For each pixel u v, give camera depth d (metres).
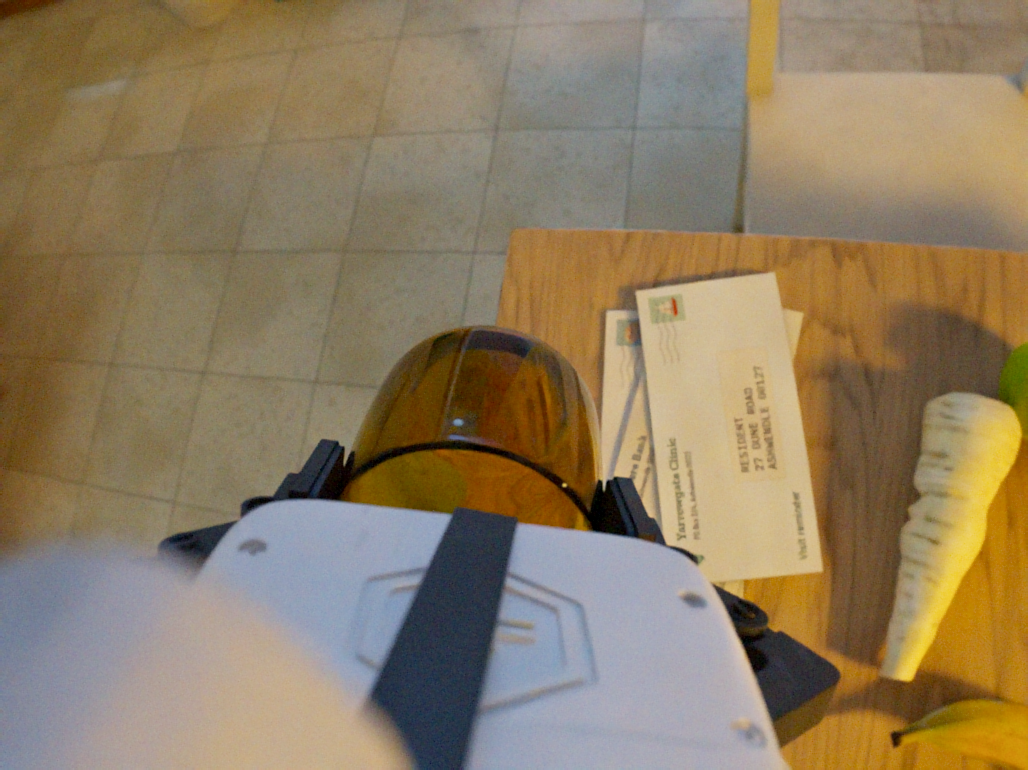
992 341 0.458
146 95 1.886
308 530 0.132
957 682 0.410
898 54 1.314
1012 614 0.411
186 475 1.499
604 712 0.094
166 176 1.764
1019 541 0.421
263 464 1.452
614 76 1.474
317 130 1.656
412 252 1.488
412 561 0.126
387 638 0.105
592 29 1.523
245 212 1.648
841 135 0.833
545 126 1.485
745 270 0.521
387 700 0.081
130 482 1.537
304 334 1.508
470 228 1.466
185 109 1.817
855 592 0.444
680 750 0.089
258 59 1.789
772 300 0.499
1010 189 0.757
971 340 0.463
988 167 0.771
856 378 0.479
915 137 0.806
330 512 0.140
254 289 1.578
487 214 1.464
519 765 0.082
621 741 0.089
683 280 0.532
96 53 2.028
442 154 1.536
